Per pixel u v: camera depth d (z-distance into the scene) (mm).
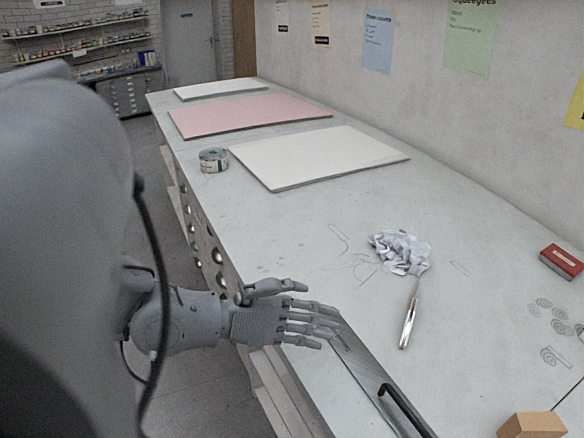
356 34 1485
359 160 1233
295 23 1939
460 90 1080
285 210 989
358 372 559
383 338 623
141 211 186
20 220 61
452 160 1227
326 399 526
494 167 1052
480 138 1072
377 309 682
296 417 1030
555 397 478
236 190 1090
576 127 743
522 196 974
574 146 762
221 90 2190
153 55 4663
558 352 551
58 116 102
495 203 1024
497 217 955
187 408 1394
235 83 2370
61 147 93
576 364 526
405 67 1288
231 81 2443
